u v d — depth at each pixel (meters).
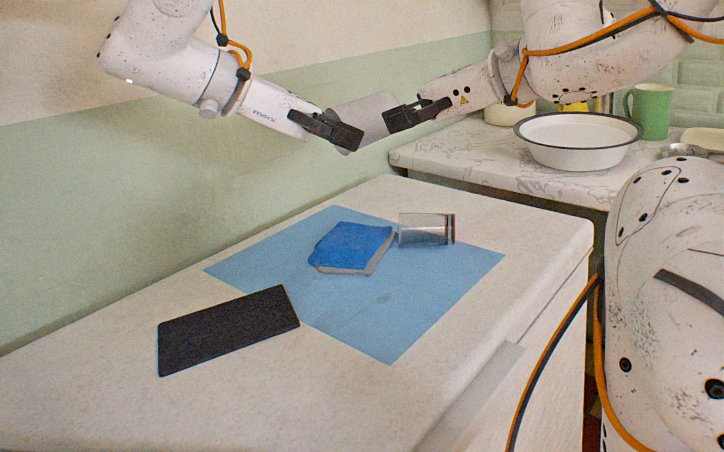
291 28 1.064
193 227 0.928
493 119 1.562
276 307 0.712
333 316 0.697
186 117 0.895
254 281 0.788
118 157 0.808
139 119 0.829
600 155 1.126
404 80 1.394
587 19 0.457
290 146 1.095
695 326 0.184
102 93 0.780
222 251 0.886
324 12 1.134
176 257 0.906
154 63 0.526
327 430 0.514
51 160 0.733
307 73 1.112
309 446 0.497
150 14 0.502
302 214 1.021
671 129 1.447
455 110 0.598
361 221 0.980
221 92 0.571
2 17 0.670
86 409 0.551
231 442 0.504
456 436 0.527
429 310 0.702
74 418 0.540
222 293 0.759
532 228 0.925
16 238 0.708
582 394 1.032
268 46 1.022
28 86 0.702
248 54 0.594
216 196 0.960
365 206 1.047
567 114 1.387
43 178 0.727
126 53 0.510
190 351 0.630
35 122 0.712
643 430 0.283
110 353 0.638
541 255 0.832
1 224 0.692
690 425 0.188
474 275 0.783
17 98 0.693
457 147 1.369
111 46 0.504
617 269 0.264
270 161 1.056
